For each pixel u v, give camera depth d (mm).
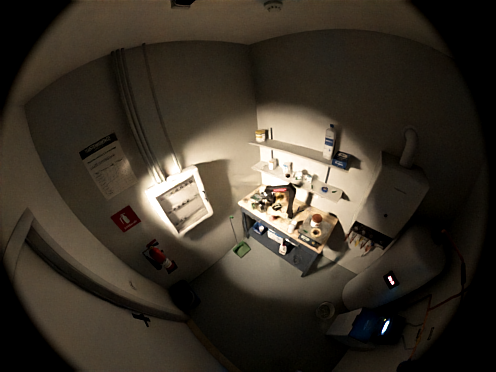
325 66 781
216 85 1088
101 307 413
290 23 574
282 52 933
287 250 1911
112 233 882
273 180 1944
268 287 1671
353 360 428
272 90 1250
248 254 2142
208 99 1101
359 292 964
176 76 835
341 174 1180
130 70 594
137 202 993
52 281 182
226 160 1512
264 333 1159
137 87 687
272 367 754
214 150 1359
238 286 1736
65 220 471
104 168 726
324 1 243
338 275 1570
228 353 965
